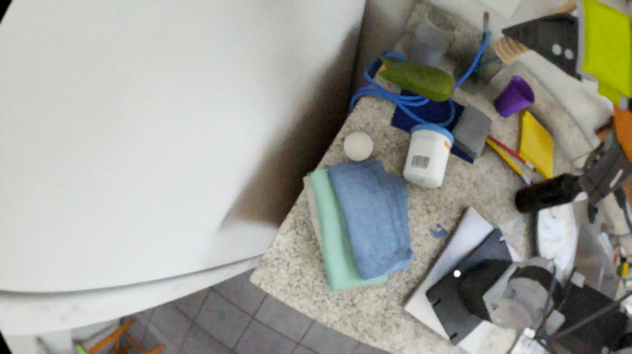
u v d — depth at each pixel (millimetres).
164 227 206
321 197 301
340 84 581
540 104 336
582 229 324
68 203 77
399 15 413
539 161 346
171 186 193
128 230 150
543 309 115
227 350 978
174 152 177
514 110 338
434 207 325
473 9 289
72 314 74
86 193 93
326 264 276
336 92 589
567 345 68
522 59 302
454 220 319
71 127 66
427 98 371
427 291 273
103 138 96
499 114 380
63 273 71
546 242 290
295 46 272
